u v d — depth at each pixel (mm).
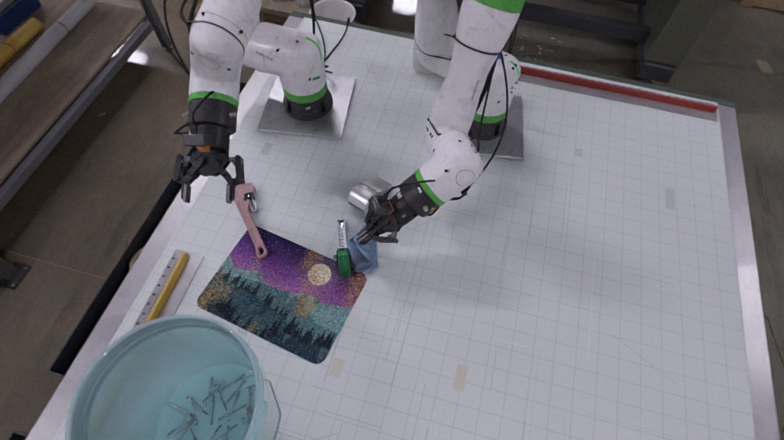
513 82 1242
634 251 1249
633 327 1141
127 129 2583
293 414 1015
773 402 1064
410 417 1020
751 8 3346
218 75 951
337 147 1397
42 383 1891
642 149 1433
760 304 1187
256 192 1306
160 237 1229
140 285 1159
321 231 1249
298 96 1355
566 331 1130
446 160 1027
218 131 985
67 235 2237
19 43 2461
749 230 1300
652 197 1342
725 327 1148
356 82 1539
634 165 1400
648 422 1030
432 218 1281
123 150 2508
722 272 1226
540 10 2765
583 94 1546
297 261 1200
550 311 1155
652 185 1364
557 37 3104
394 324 1125
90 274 2142
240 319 1118
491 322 1136
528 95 1535
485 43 966
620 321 1148
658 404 1050
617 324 1144
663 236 1276
